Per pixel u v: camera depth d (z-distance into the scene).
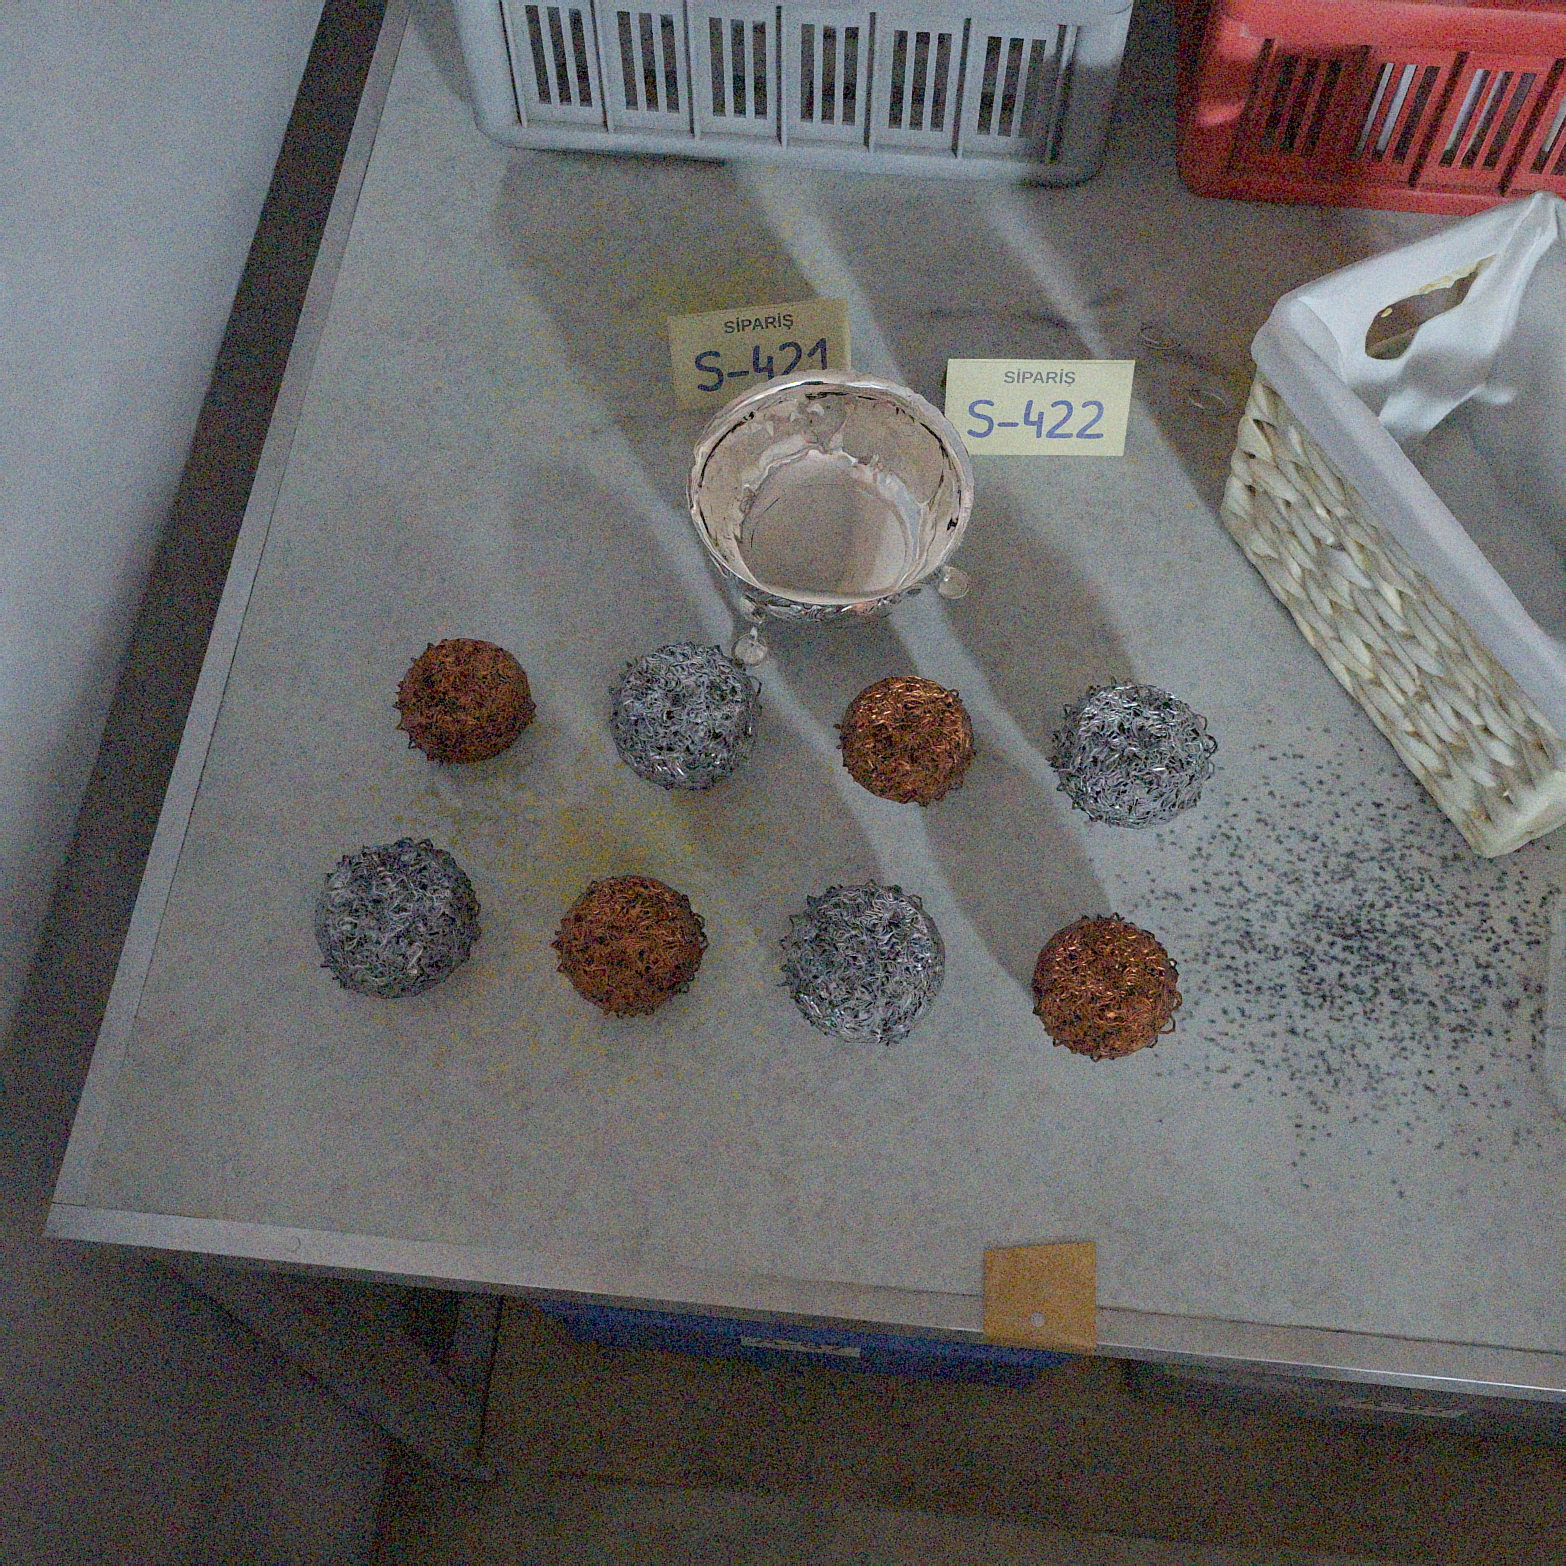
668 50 1.041
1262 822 0.834
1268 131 1.027
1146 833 0.832
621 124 0.997
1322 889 0.819
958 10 0.902
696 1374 1.489
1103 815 0.810
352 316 0.969
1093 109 0.948
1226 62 0.914
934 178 1.012
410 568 0.898
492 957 0.806
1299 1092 0.777
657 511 0.912
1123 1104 0.775
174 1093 0.778
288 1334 0.990
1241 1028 0.790
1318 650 0.863
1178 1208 0.755
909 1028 0.767
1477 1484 1.449
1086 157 0.977
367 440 0.933
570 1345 1.500
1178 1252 0.747
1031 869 0.824
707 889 0.820
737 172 1.015
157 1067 0.784
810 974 0.757
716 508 0.870
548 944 0.808
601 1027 0.791
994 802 0.839
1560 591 0.865
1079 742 0.806
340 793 0.842
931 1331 0.741
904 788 0.812
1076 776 0.805
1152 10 1.071
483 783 0.844
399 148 1.024
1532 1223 0.752
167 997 0.798
